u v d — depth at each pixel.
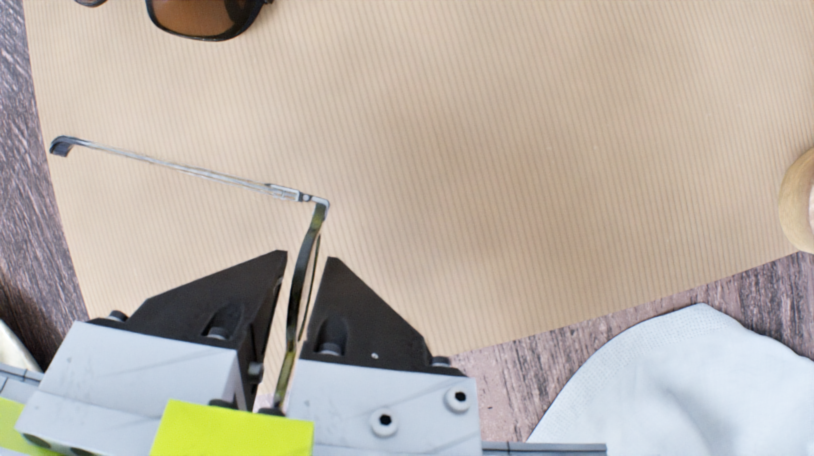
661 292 0.268
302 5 0.268
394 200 0.275
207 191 0.283
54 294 0.304
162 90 0.279
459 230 0.274
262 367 0.125
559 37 0.258
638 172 0.262
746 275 0.264
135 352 0.098
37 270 0.304
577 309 0.273
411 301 0.280
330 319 0.128
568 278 0.271
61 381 0.088
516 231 0.271
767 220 0.257
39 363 0.312
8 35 0.288
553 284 0.272
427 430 0.096
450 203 0.272
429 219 0.274
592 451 0.113
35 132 0.293
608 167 0.263
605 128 0.261
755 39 0.247
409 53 0.266
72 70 0.283
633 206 0.264
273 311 0.152
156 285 0.293
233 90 0.276
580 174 0.265
